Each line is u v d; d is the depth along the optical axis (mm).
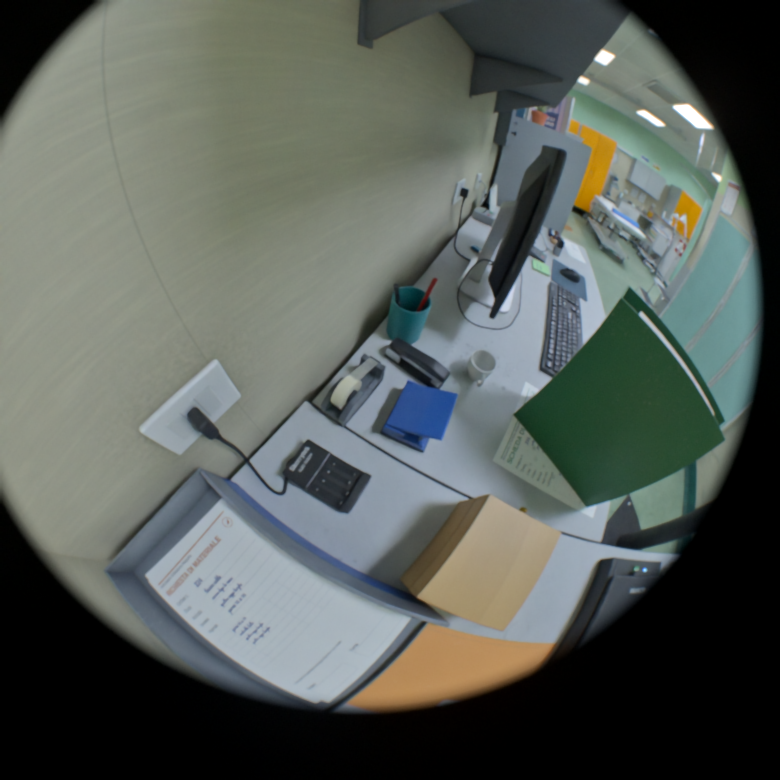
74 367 106
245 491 312
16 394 54
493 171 1552
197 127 126
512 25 188
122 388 151
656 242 2613
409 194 484
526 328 595
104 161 83
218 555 188
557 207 1317
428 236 731
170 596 114
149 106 88
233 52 106
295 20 118
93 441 125
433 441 395
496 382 480
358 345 621
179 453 225
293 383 422
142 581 113
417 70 289
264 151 187
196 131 128
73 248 88
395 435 384
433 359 460
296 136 205
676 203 2128
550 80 356
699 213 1634
